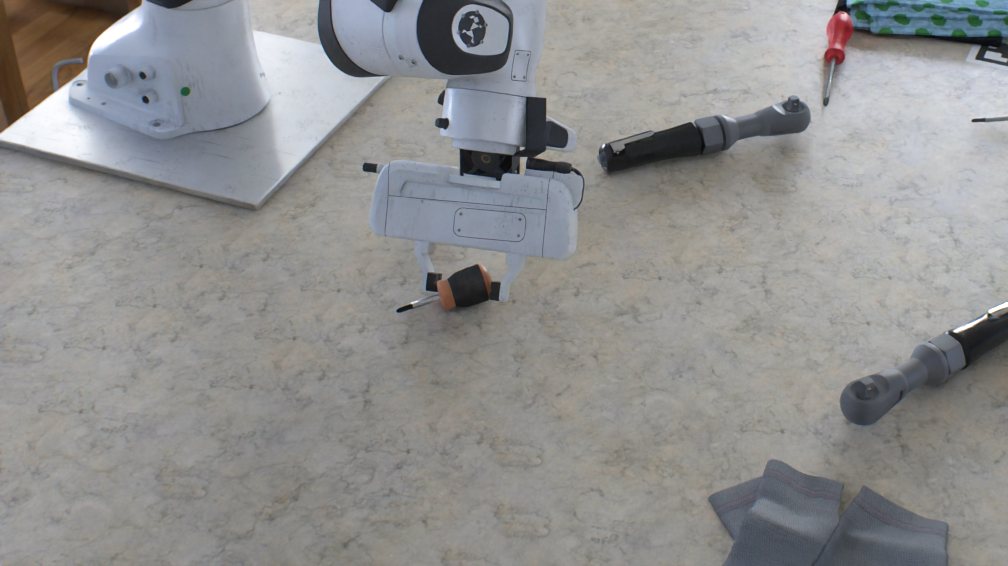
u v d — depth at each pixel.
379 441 1.491
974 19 2.169
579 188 1.640
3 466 1.445
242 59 1.900
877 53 2.131
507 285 1.645
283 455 1.471
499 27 1.597
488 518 1.416
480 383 1.562
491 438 1.500
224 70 1.884
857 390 1.520
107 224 1.752
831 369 1.600
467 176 1.651
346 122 1.941
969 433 1.531
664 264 1.731
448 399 1.542
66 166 1.840
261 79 1.943
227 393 1.536
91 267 1.688
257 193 1.794
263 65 2.024
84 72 1.976
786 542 1.379
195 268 1.694
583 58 2.090
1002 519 1.440
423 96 1.997
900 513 1.437
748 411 1.544
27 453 1.460
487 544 1.391
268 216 1.776
